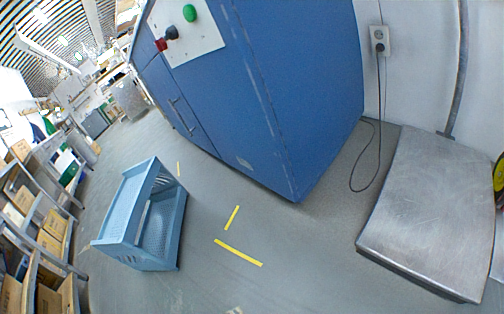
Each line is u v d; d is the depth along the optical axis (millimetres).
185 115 672
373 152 623
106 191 1289
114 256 469
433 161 368
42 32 925
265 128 323
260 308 389
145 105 2963
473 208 209
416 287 252
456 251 187
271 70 270
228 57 250
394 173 415
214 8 186
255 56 241
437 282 176
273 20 236
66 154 2167
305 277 417
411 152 429
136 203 492
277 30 248
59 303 335
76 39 2219
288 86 308
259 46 239
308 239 498
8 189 515
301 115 362
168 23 281
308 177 472
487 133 264
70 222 984
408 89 514
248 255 527
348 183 579
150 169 615
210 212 715
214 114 452
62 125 3804
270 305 388
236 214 664
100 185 1467
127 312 440
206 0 181
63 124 3914
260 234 570
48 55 1296
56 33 1330
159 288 511
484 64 165
